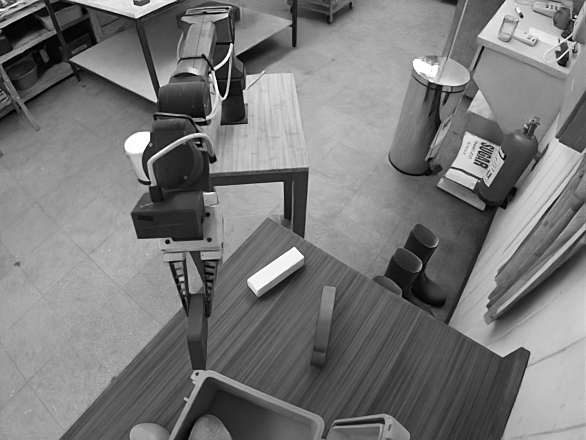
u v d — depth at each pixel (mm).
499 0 2022
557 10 1496
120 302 1584
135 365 603
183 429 479
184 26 551
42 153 2201
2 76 1969
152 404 563
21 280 1623
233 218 1588
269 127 959
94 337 1474
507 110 1525
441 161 2209
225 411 558
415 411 567
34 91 2559
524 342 617
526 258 731
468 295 1388
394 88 2704
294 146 914
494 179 1498
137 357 612
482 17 2165
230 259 745
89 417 540
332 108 2514
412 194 2031
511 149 1357
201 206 365
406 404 575
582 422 326
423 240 1505
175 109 407
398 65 2933
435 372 608
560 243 580
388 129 2386
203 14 560
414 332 655
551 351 495
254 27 2832
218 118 981
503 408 504
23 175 2074
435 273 1718
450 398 579
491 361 618
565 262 625
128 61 2495
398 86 2725
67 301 1571
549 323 557
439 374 606
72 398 1305
